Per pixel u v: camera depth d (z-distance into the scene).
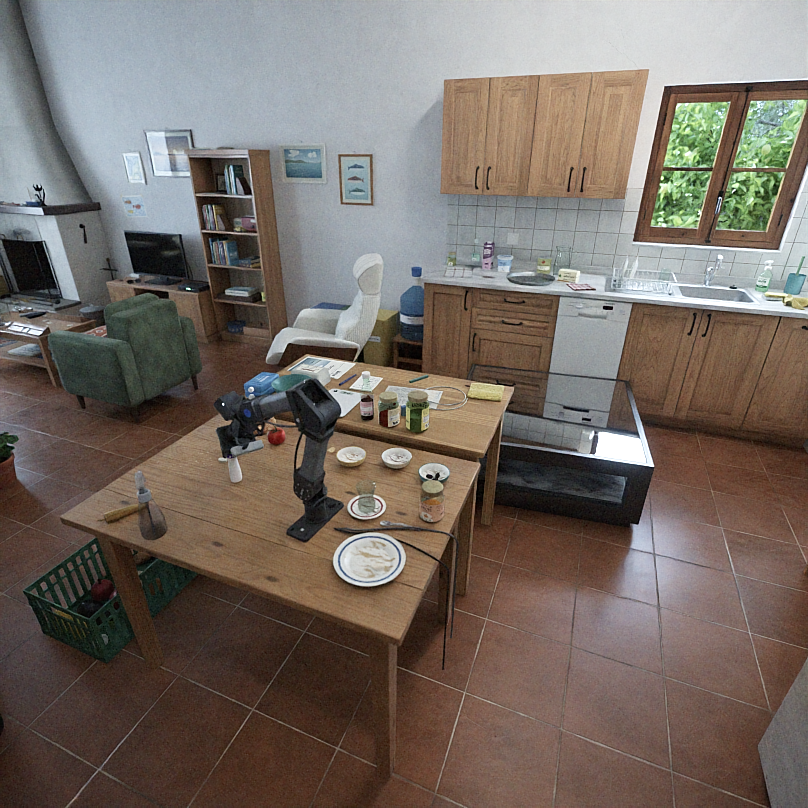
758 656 1.857
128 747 1.569
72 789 1.466
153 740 1.588
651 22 2.968
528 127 3.152
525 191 3.315
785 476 2.895
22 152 4.827
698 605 2.066
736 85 2.994
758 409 3.108
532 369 3.563
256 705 1.689
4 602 2.076
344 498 1.533
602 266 3.632
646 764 1.528
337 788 1.469
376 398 2.116
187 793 1.457
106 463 3.008
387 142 3.839
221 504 1.506
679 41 2.956
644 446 2.443
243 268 4.508
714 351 3.065
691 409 3.268
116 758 1.541
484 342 3.619
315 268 4.553
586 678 1.778
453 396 2.134
